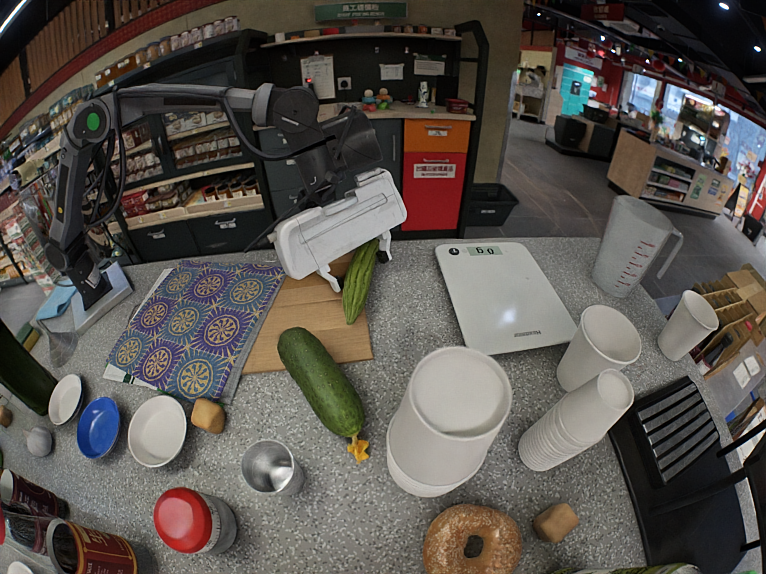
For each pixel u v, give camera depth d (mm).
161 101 232
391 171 1654
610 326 276
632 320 367
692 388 233
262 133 1405
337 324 372
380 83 1688
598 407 152
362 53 1532
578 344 261
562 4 3598
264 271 445
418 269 459
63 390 242
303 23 1360
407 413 147
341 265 461
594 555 149
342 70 1602
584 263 474
